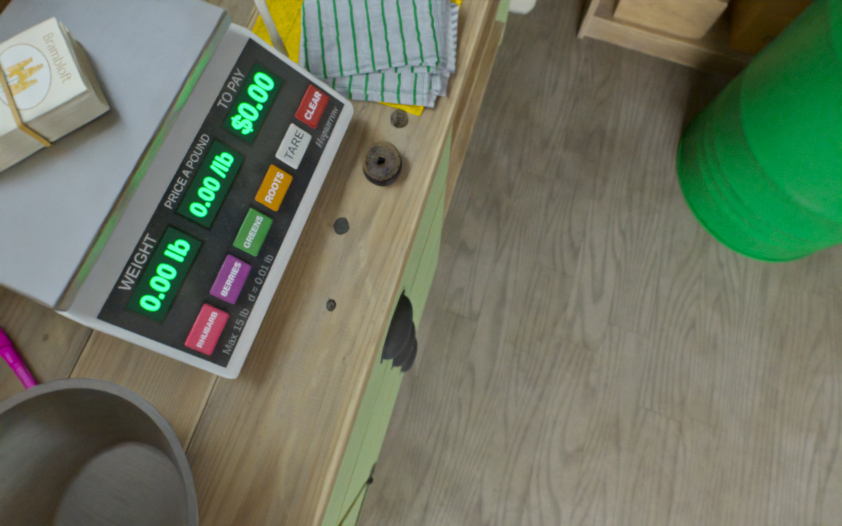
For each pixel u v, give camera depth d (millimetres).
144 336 354
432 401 1263
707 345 1305
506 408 1257
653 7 1433
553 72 1572
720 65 1530
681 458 1220
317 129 437
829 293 1347
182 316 368
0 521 349
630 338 1311
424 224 617
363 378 410
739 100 1178
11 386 409
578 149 1486
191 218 377
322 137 439
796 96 999
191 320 371
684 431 1239
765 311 1333
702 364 1290
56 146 354
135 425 372
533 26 1628
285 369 413
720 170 1263
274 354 416
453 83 499
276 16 524
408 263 562
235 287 386
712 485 1201
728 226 1327
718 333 1315
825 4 953
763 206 1188
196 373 412
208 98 392
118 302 348
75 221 336
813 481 1203
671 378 1279
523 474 1210
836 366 1287
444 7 502
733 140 1201
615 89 1551
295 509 380
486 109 1530
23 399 330
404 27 498
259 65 415
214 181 388
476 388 1273
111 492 381
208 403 404
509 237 1400
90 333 423
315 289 434
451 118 498
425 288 1051
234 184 396
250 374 411
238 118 402
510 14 1643
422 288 949
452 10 511
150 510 377
